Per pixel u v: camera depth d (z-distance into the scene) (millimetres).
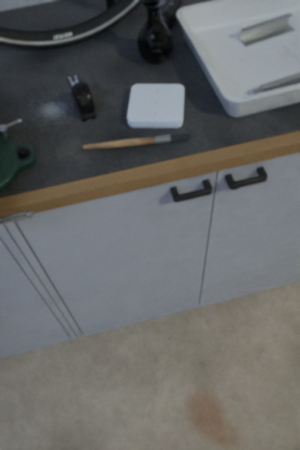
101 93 856
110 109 828
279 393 1298
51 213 787
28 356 1410
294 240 1152
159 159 748
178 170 738
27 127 815
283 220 1038
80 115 812
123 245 950
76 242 892
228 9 927
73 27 943
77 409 1309
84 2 1050
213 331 1418
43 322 1206
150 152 759
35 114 834
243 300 1472
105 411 1301
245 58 883
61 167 752
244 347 1382
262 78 845
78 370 1374
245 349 1378
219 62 881
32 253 884
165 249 1015
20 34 909
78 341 1427
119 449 1241
